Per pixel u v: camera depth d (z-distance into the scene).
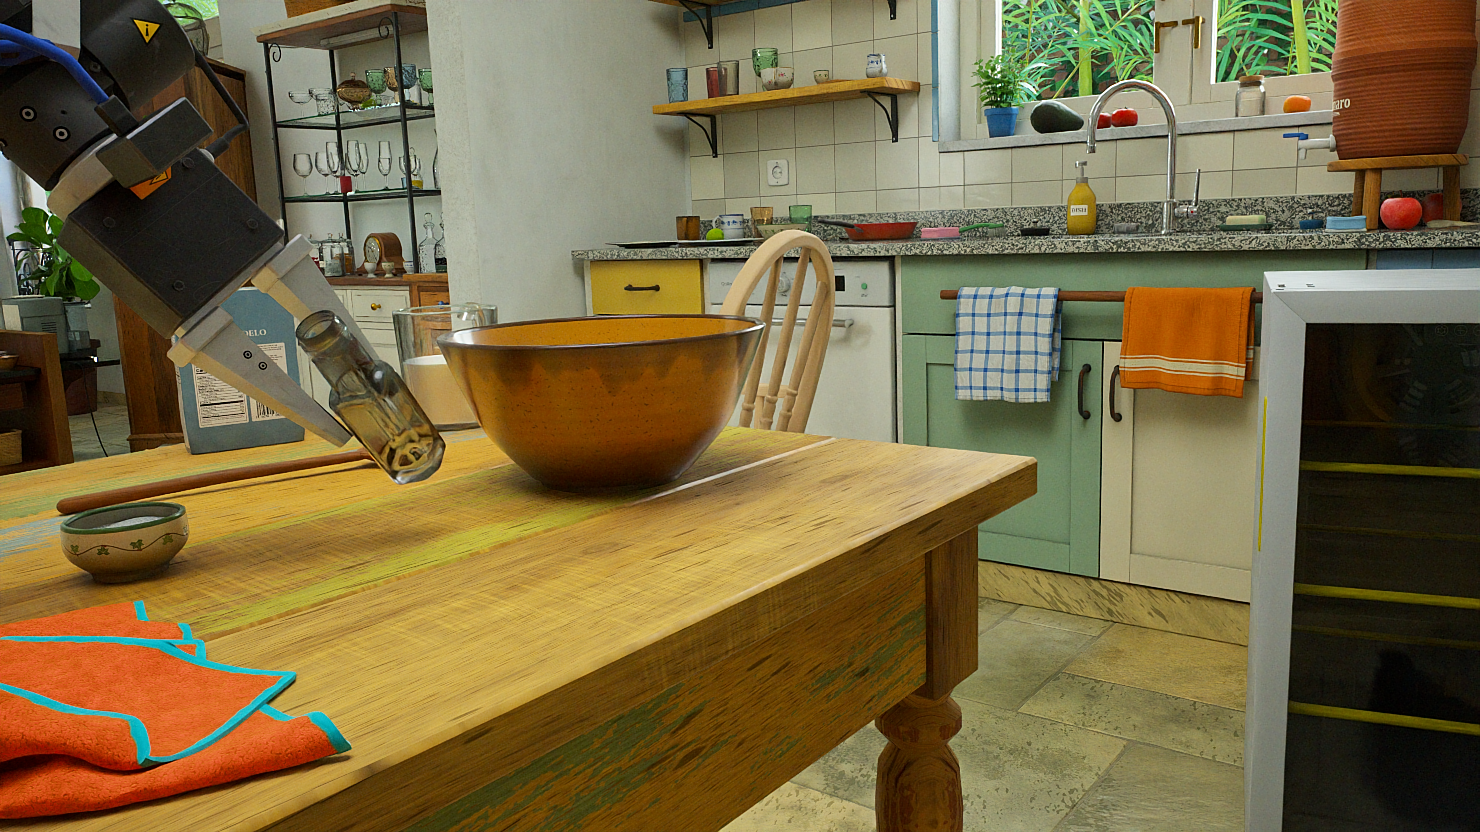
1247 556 2.435
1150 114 3.082
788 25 3.582
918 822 0.893
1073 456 2.632
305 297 0.686
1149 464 2.534
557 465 0.799
